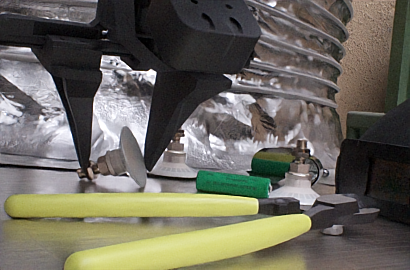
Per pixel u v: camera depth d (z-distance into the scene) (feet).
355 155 1.250
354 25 4.976
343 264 0.751
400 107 1.619
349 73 5.001
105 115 1.725
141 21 1.088
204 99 1.255
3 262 0.626
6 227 0.782
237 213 0.922
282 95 2.078
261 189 1.237
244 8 0.977
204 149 1.782
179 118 1.274
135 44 1.079
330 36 2.283
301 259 0.756
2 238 0.724
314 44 2.223
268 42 1.998
